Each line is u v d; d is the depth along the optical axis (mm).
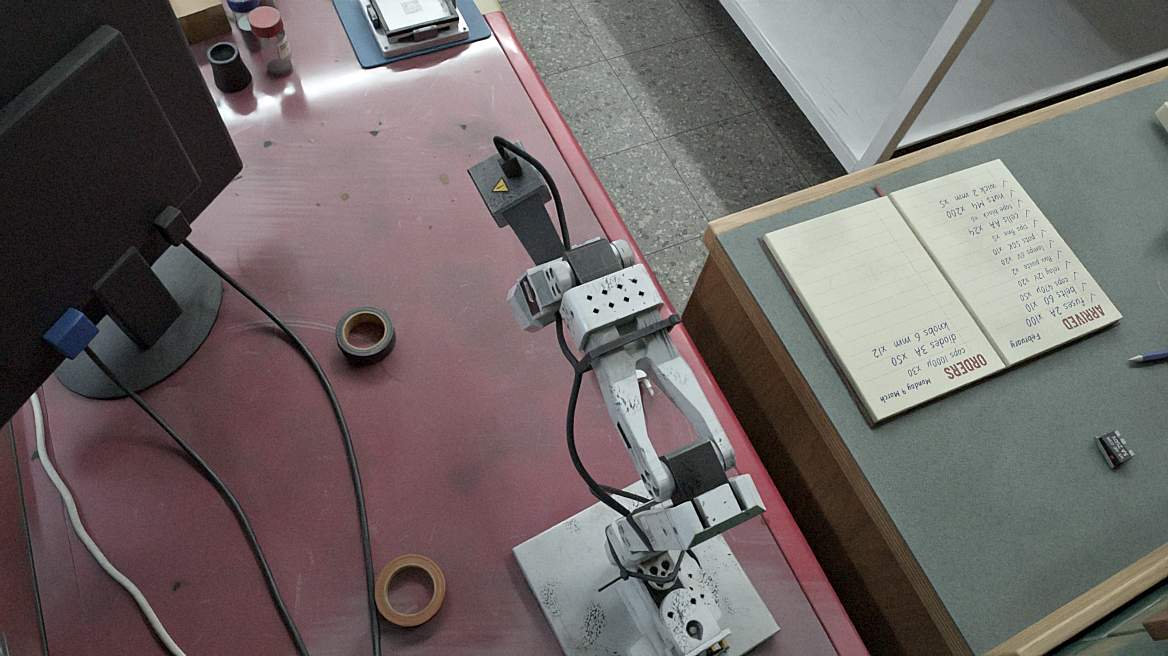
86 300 603
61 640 595
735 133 1964
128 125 562
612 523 551
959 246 757
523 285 509
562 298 454
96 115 531
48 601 607
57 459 659
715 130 1963
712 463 427
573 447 469
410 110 869
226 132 688
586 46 2059
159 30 566
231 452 675
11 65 472
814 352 703
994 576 623
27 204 513
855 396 684
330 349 728
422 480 679
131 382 688
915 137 1698
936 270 745
